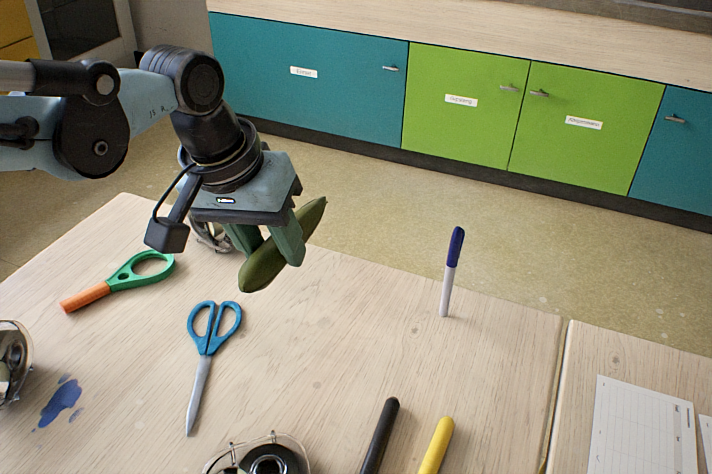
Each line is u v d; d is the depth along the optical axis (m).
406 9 1.748
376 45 1.857
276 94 2.132
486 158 1.936
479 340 0.648
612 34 1.553
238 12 1.992
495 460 0.528
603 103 1.674
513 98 1.777
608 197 1.904
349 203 1.935
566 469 0.521
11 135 0.296
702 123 1.587
